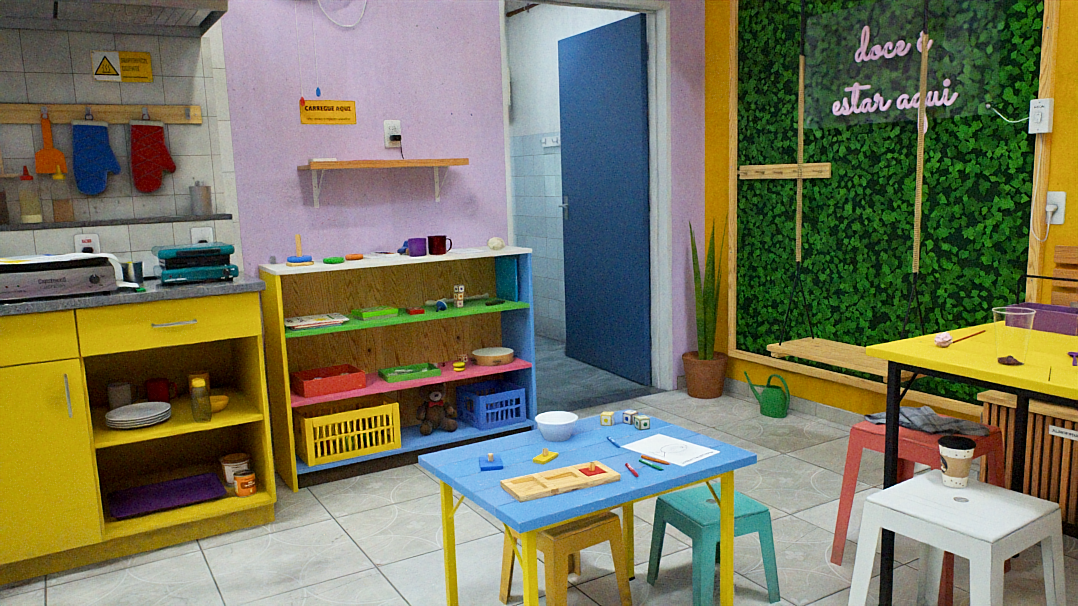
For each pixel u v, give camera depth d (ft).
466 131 12.579
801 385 13.648
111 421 9.236
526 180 20.674
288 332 10.670
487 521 9.818
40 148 9.790
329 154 11.566
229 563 8.944
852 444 8.254
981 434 7.807
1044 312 7.609
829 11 12.289
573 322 17.945
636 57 14.787
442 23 12.171
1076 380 5.944
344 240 11.826
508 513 5.807
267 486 9.949
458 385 13.010
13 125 9.627
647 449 7.029
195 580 8.582
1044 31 9.673
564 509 5.847
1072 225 9.752
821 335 13.112
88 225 9.737
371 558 8.950
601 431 7.564
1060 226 9.869
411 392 12.615
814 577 8.224
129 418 9.348
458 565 8.731
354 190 11.810
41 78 9.709
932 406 11.607
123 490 10.046
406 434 12.255
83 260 8.593
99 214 10.188
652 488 6.261
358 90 11.662
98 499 8.841
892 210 11.758
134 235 10.016
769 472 11.069
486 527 9.639
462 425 12.605
